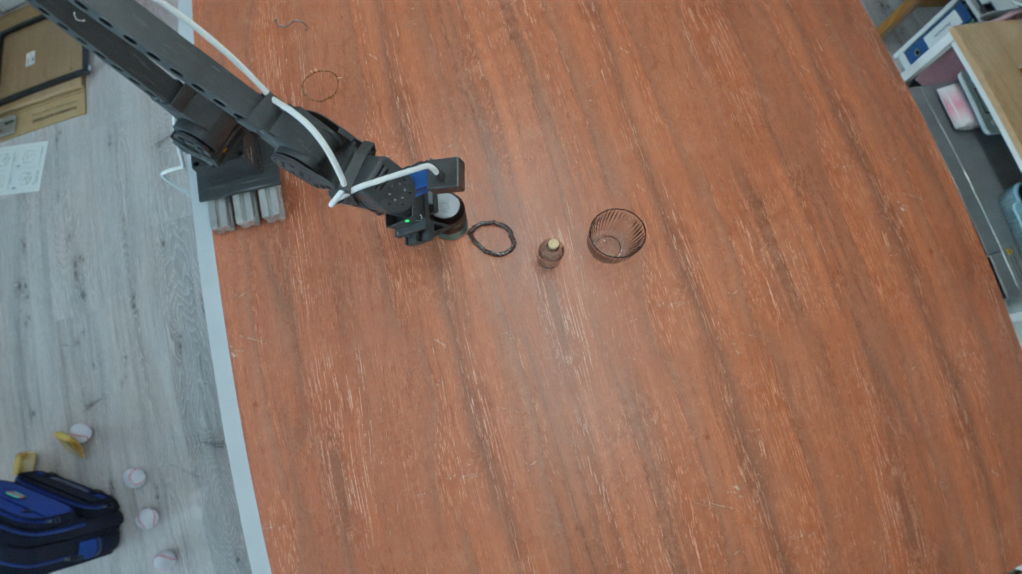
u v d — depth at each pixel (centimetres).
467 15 100.8
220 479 154.4
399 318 87.6
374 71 97.9
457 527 80.6
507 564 79.4
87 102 182.4
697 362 86.5
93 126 180.1
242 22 100.3
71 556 128.7
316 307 87.9
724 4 102.3
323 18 100.5
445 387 85.3
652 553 80.0
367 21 100.4
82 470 154.0
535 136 95.2
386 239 90.6
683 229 91.6
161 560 143.2
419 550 79.8
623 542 80.3
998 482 82.2
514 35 99.9
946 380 86.1
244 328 87.0
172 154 177.7
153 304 166.0
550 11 101.2
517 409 84.6
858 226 92.1
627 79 98.0
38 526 119.2
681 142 95.2
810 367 86.5
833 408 85.0
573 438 83.7
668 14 101.5
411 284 88.9
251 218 88.1
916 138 96.4
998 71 88.6
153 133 179.5
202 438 157.0
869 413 84.9
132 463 154.9
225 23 100.3
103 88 183.7
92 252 169.6
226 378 85.4
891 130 96.6
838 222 92.2
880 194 93.6
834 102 97.7
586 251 90.5
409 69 98.0
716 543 80.3
